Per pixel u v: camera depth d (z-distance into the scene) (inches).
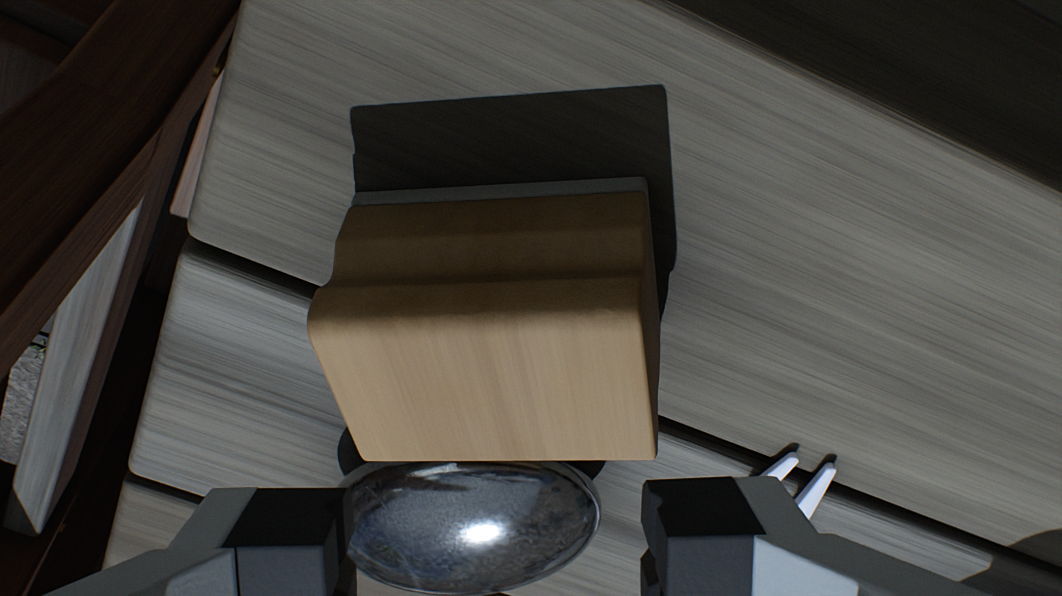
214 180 8.25
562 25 6.92
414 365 7.19
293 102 7.62
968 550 10.83
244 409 10.40
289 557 3.58
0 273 9.38
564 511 9.52
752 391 9.36
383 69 7.32
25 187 10.55
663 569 3.73
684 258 8.29
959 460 9.73
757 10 7.25
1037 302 8.21
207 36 14.41
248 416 10.48
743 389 9.35
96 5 14.60
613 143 7.56
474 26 7.00
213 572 3.46
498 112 7.48
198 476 11.38
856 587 3.21
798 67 7.01
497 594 12.76
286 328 9.44
